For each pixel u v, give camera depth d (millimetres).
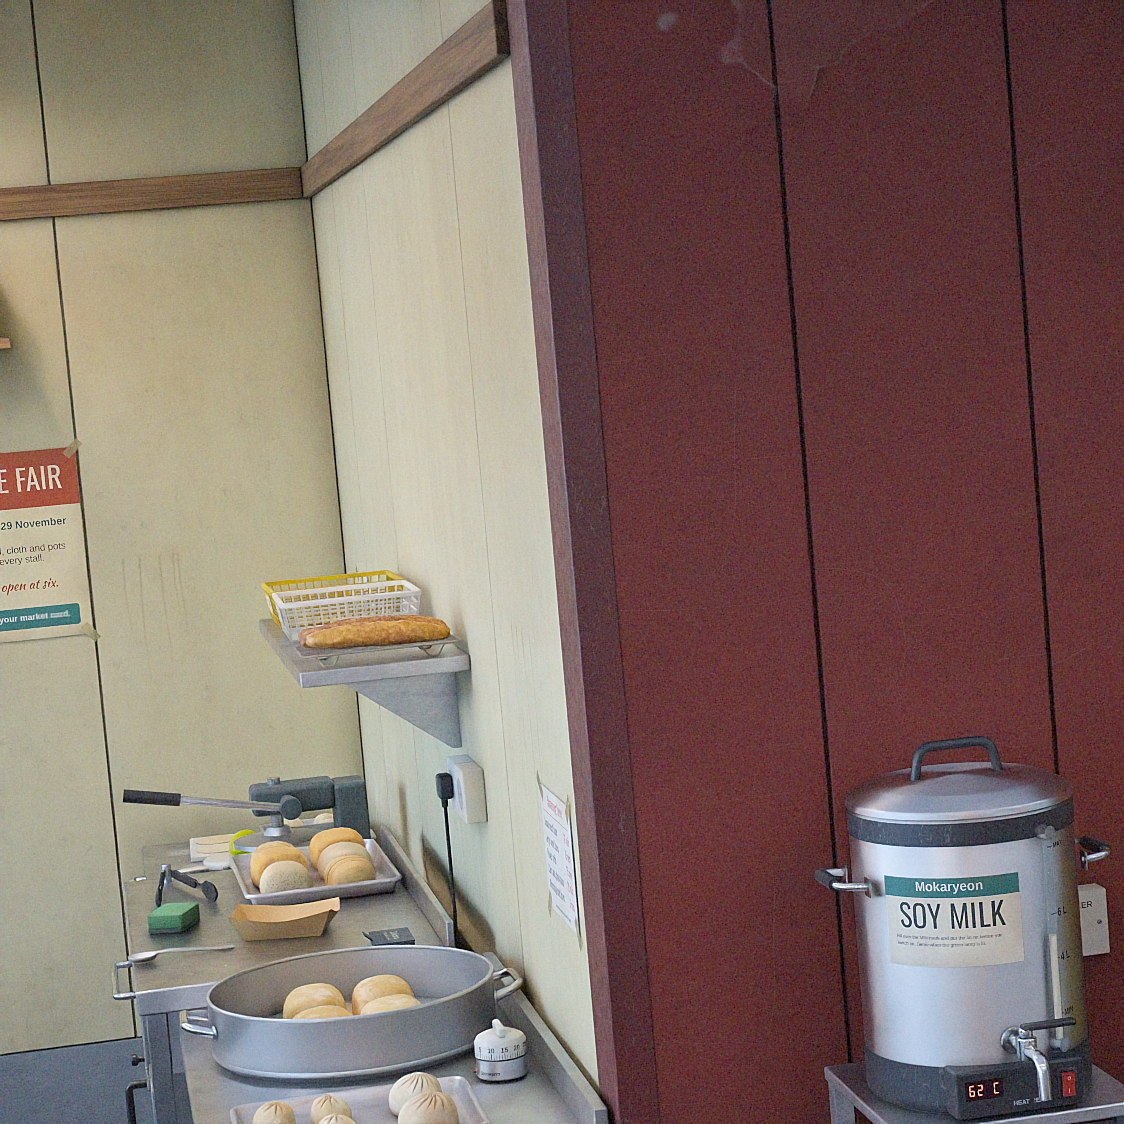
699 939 3240
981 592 3277
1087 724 3316
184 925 4477
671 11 3152
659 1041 3240
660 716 3211
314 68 5568
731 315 3192
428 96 3840
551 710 3443
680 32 3156
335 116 5267
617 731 3200
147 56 5817
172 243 5855
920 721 3274
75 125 5798
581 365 3160
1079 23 3249
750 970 3255
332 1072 3652
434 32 3854
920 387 3243
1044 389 3274
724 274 3187
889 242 3223
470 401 3868
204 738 5947
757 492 3214
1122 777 3330
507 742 3847
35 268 5805
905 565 3256
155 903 4735
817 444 3224
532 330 3300
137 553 5889
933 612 3267
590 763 3197
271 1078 3692
